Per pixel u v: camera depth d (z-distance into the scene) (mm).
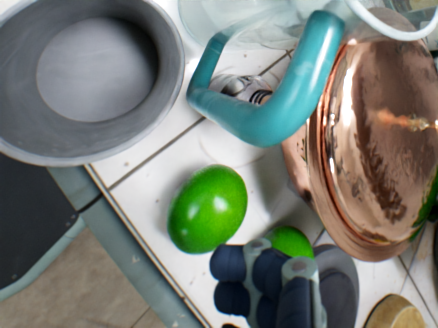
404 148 220
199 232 146
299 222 242
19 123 109
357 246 183
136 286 154
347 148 182
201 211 151
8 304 519
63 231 473
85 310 597
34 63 145
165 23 149
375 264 289
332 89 199
